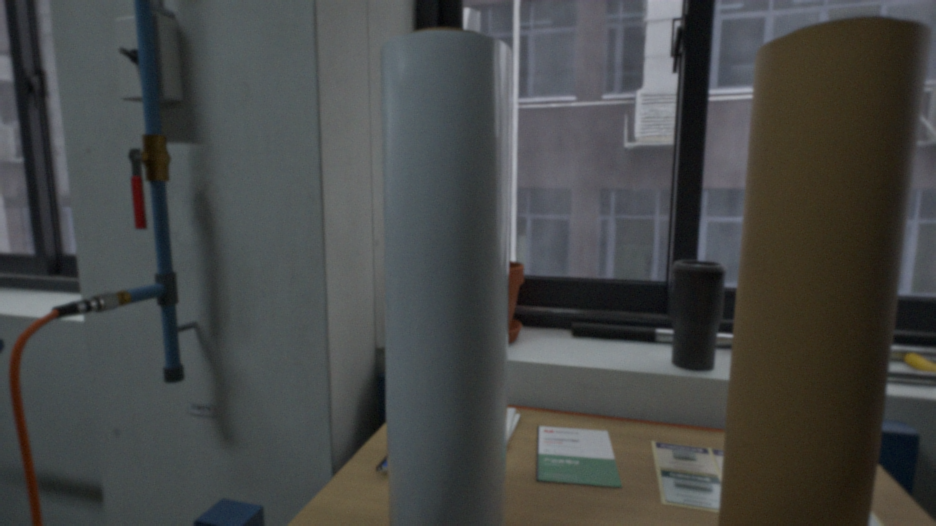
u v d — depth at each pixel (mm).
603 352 921
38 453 1233
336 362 806
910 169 406
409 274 449
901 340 912
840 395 422
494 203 452
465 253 441
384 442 730
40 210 1433
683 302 817
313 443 812
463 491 470
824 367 423
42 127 1432
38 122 1418
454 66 418
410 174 436
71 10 821
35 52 1404
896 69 385
